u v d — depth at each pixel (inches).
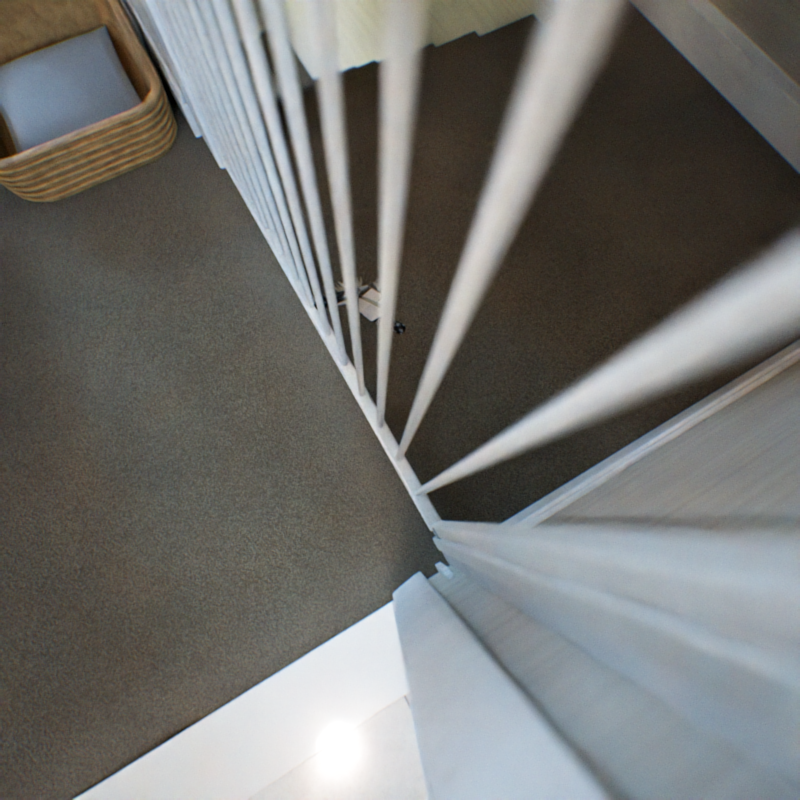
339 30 96.64
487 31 58.38
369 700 24.74
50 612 25.91
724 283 32.52
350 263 13.05
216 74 17.92
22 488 27.85
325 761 24.05
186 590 26.33
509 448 7.99
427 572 26.78
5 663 25.16
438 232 33.44
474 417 29.49
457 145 35.73
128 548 26.95
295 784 23.74
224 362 30.35
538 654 10.67
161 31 25.02
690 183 34.97
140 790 23.46
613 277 32.55
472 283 6.21
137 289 31.81
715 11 35.34
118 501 27.71
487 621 14.60
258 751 24.00
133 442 28.75
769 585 3.62
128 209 33.67
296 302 31.68
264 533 27.28
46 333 30.78
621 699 7.62
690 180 35.05
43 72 33.79
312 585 26.49
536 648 11.01
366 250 32.93
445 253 32.94
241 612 26.04
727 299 2.97
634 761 6.28
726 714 5.32
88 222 33.31
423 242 33.18
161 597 26.21
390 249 8.89
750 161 35.64
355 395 27.60
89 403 29.43
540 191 34.59
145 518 27.44
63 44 35.11
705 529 12.08
